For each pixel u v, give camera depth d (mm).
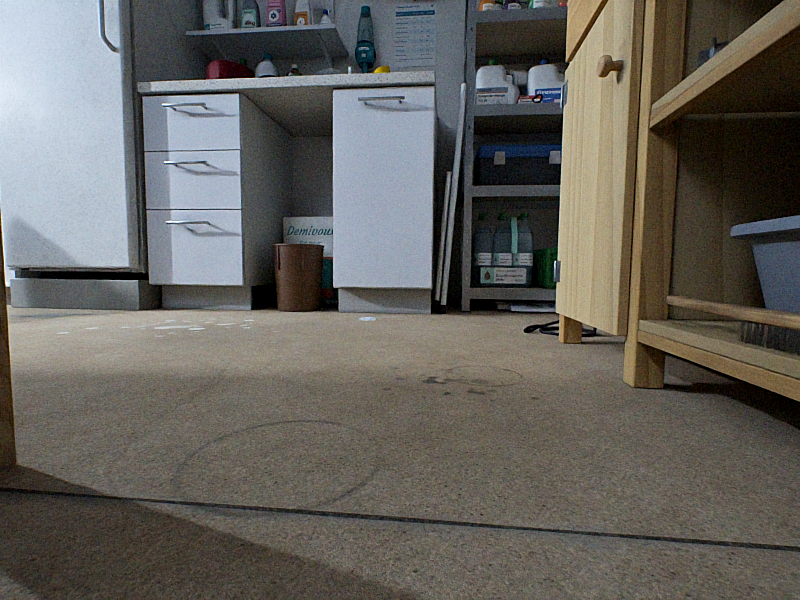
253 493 315
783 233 443
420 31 1956
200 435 422
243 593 219
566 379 656
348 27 1994
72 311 1540
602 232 696
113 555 246
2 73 1555
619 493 321
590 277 749
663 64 573
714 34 576
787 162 578
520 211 1974
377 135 1486
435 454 385
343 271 1536
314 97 1576
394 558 246
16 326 1152
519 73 1928
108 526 273
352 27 1992
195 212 1580
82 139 1541
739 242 593
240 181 1552
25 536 262
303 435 425
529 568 239
